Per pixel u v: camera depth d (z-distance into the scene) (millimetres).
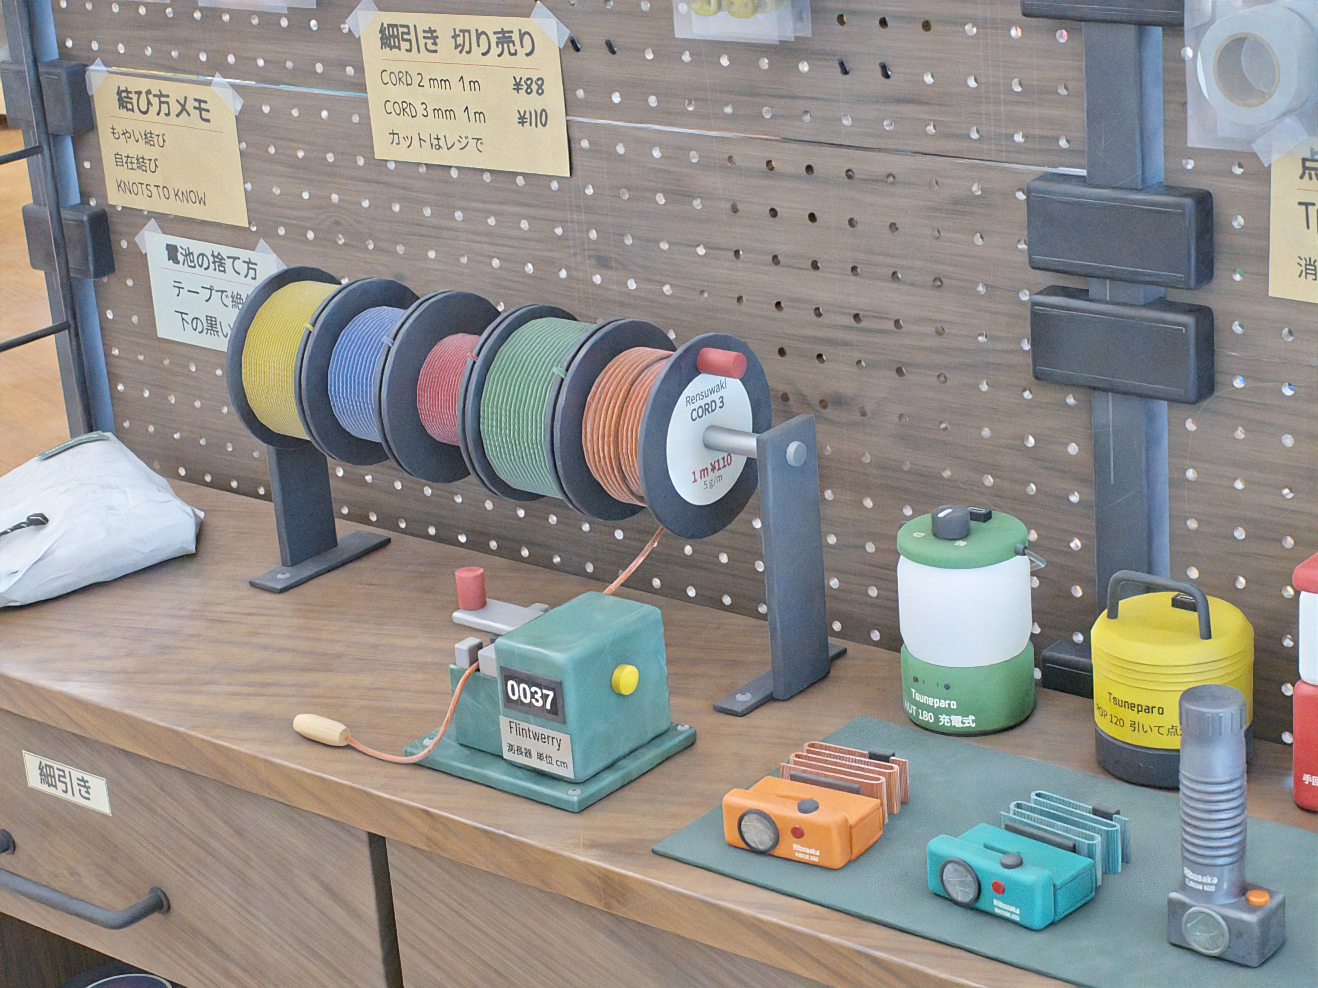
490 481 1439
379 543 1629
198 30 1673
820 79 1388
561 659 1275
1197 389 1287
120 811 1490
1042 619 1406
